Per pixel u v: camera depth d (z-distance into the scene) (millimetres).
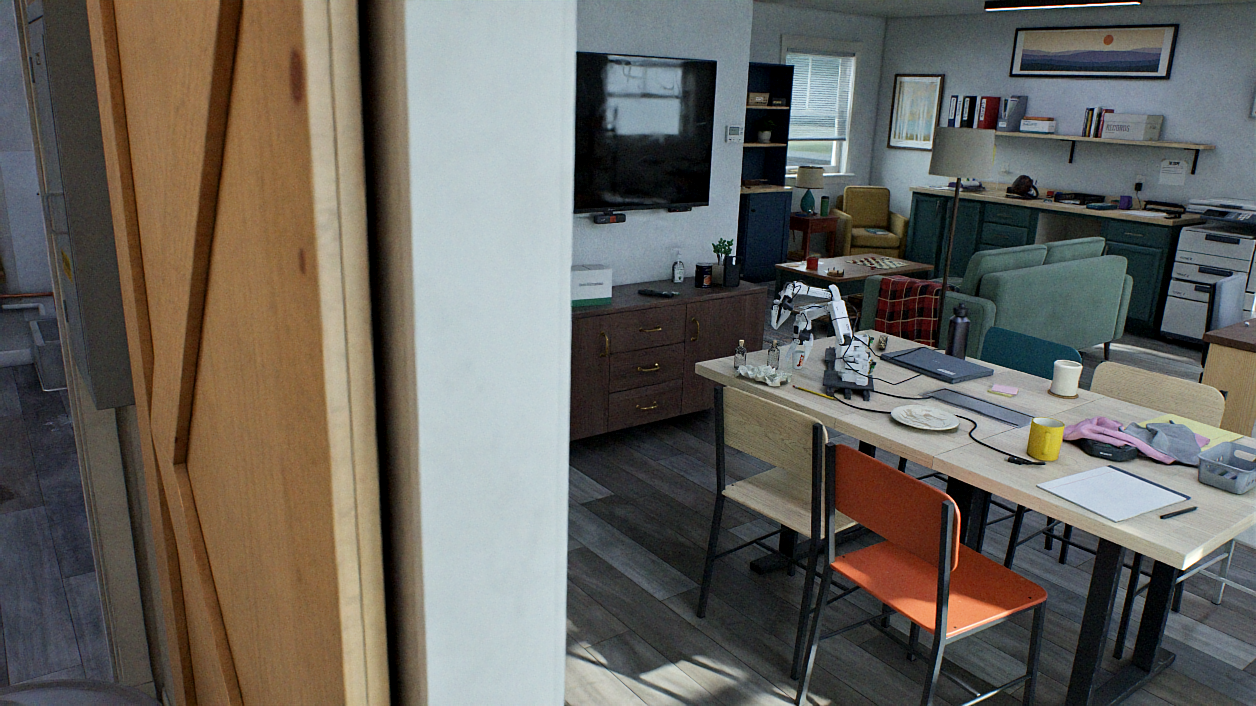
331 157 617
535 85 642
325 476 685
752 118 8071
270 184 694
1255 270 6026
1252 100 6411
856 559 2426
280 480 878
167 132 1094
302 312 672
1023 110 7783
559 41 644
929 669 2120
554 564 765
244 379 942
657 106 4243
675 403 4342
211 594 1271
